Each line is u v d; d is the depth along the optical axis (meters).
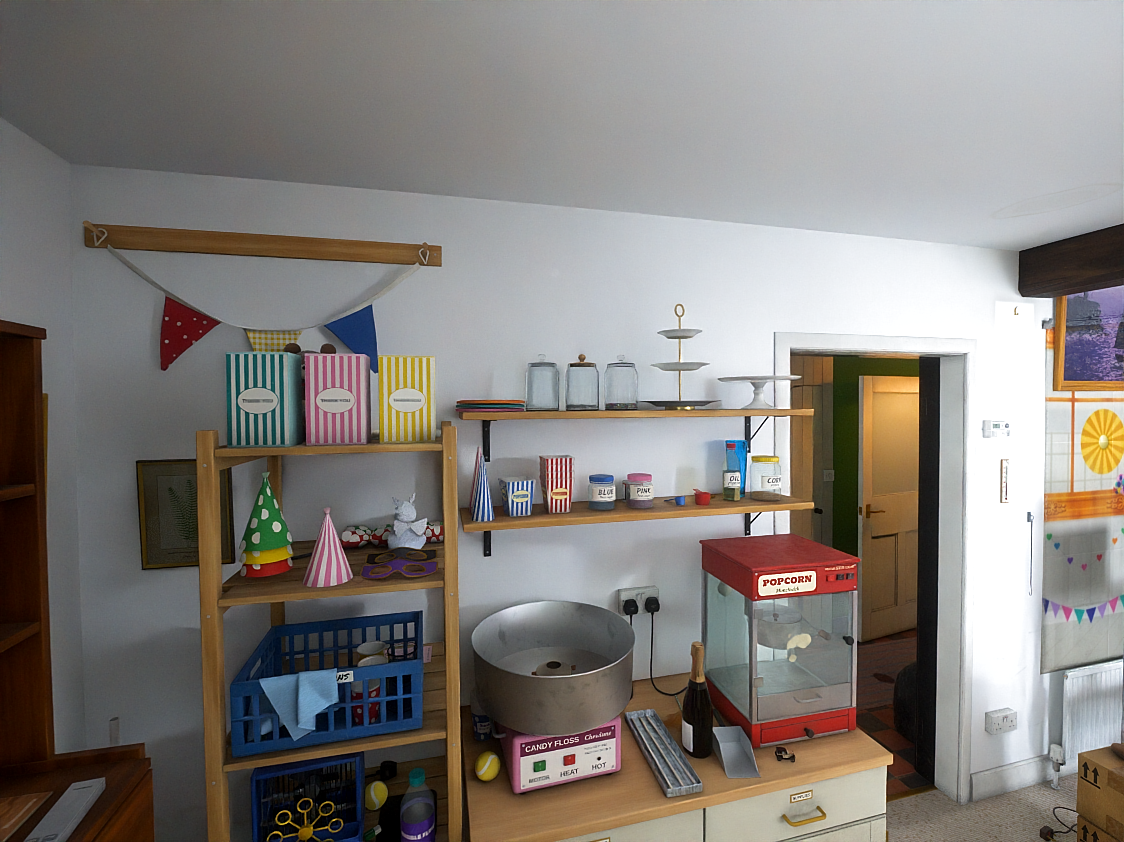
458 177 1.492
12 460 0.836
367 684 1.130
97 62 0.971
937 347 2.104
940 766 2.273
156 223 1.426
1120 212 1.775
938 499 2.279
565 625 1.652
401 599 1.609
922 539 2.357
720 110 1.159
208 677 1.037
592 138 1.279
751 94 1.099
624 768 1.363
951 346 2.122
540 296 1.703
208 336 1.464
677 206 1.723
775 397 1.927
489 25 0.893
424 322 1.612
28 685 0.846
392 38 0.923
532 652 1.631
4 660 0.837
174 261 1.439
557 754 1.280
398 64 0.994
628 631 1.473
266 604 1.513
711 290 1.860
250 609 1.502
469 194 1.613
